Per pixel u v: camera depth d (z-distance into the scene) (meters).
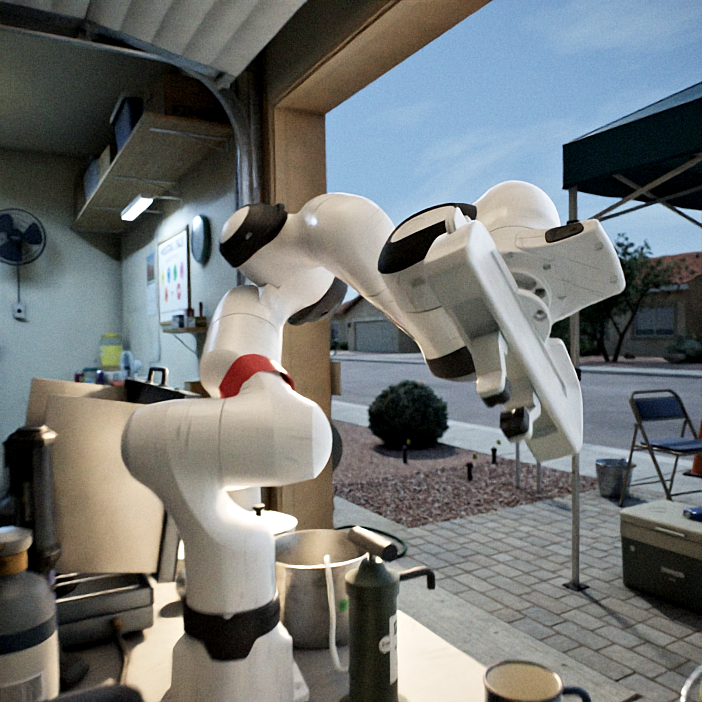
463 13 1.761
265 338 0.872
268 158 2.463
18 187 5.019
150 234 4.351
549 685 0.703
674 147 2.412
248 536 0.744
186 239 3.484
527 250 0.500
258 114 2.493
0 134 4.621
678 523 2.695
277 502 2.474
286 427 0.734
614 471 4.453
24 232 4.838
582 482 5.003
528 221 0.554
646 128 2.524
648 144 2.518
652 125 2.500
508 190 0.604
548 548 3.481
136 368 4.249
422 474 5.414
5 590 0.699
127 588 0.961
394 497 4.661
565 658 2.288
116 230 5.204
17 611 0.693
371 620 0.729
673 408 4.236
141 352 4.732
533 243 0.501
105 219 4.738
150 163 3.257
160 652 0.921
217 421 0.734
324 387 2.575
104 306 5.357
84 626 0.922
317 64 2.083
